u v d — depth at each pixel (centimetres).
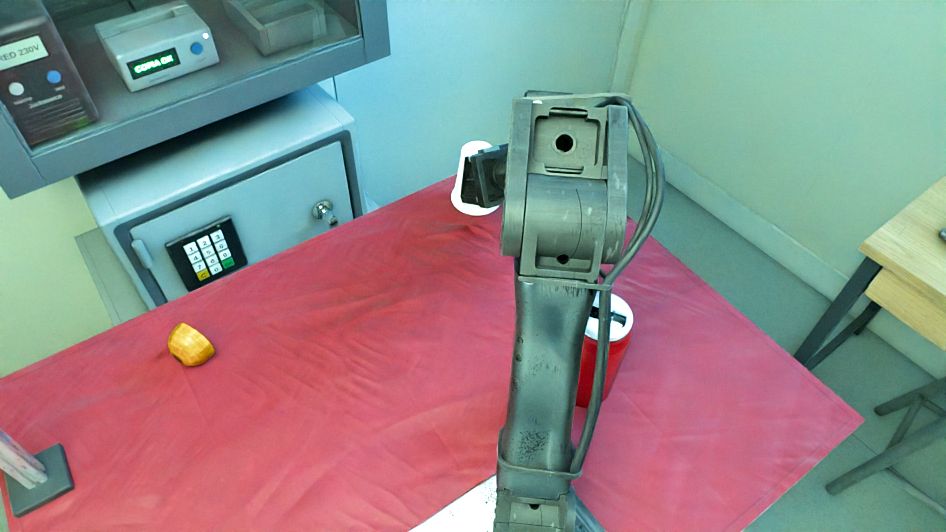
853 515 154.3
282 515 67.1
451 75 170.5
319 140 104.2
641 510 68.0
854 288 122.7
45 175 78.6
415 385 77.6
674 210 223.5
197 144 101.0
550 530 52.4
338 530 66.2
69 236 131.6
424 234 94.1
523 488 51.5
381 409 75.4
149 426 73.5
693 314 85.2
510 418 50.9
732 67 190.6
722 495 69.1
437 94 171.7
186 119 85.7
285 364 79.2
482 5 161.7
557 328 47.6
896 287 114.8
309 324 83.3
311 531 66.1
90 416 74.2
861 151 169.6
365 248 92.1
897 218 117.8
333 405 75.7
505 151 85.6
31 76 77.0
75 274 138.0
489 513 66.5
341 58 94.9
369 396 76.5
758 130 193.1
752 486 69.8
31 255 129.0
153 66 89.9
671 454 72.2
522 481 51.4
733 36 185.6
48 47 70.7
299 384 77.4
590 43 198.6
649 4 204.6
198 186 95.4
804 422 74.9
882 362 183.4
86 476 69.4
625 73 218.7
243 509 67.4
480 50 171.3
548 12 178.2
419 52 158.7
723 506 68.3
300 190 108.7
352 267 89.7
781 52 175.6
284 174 104.4
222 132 103.1
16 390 76.2
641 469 71.0
